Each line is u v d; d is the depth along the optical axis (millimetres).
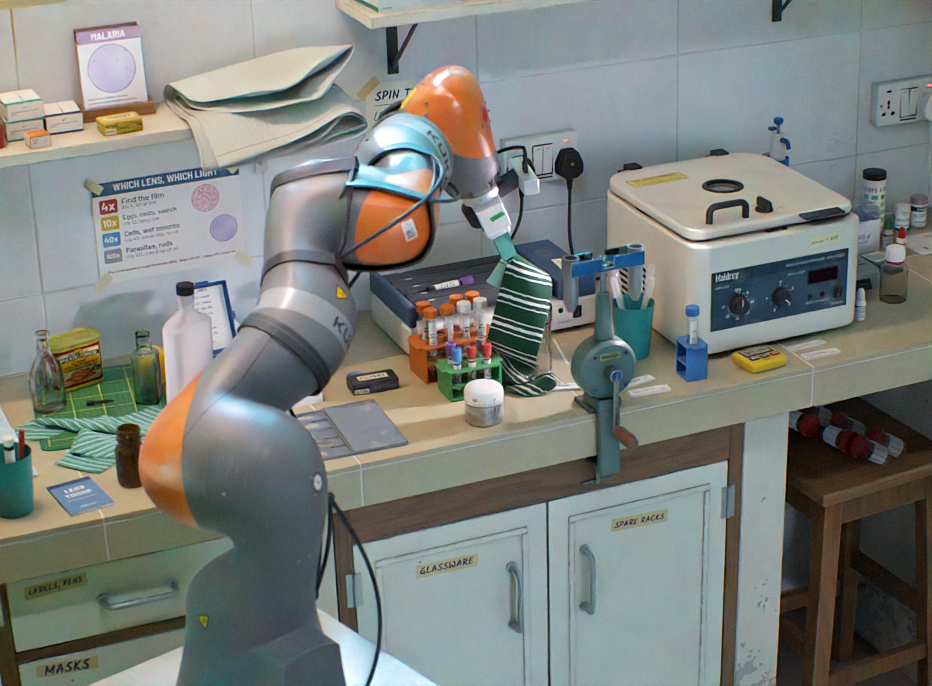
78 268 3341
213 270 3440
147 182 3332
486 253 3641
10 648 2949
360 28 3385
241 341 2538
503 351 3255
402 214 2616
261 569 2460
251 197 3419
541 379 3214
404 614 3207
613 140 3660
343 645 2779
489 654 3304
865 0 3767
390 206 2639
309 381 2566
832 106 3824
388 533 3139
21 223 3272
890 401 3876
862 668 3673
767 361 3273
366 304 3581
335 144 3445
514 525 3229
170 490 2449
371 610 3179
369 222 2639
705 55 3671
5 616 2926
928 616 3707
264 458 2412
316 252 2606
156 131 3134
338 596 3146
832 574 3557
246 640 2502
